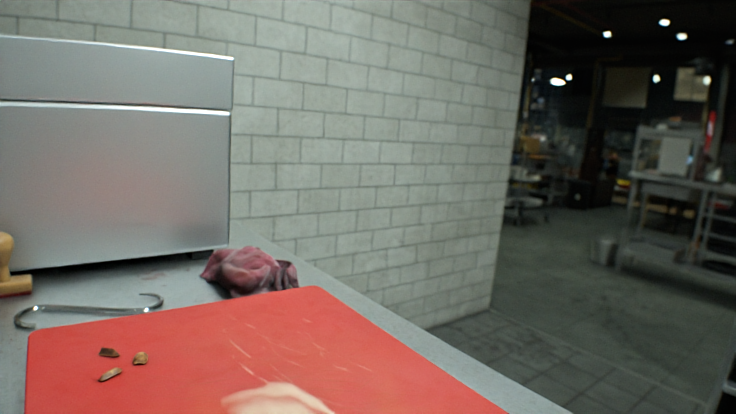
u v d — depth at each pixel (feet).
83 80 1.675
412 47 6.189
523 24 7.619
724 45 17.897
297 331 1.348
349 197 6.075
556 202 23.420
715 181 9.842
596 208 23.207
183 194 2.022
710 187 9.873
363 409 1.001
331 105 5.584
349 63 5.614
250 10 4.701
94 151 1.758
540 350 7.257
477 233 8.056
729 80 19.273
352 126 5.851
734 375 3.631
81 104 1.696
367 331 1.383
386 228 6.631
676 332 8.163
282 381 1.085
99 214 1.820
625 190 27.654
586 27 20.316
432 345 1.493
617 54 23.405
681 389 6.141
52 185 1.686
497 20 7.172
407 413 0.997
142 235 1.948
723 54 19.170
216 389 1.028
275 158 5.267
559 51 23.526
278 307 1.507
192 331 1.294
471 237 7.971
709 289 10.876
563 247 14.293
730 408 4.895
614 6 16.953
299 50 5.156
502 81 7.575
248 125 4.976
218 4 4.483
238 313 1.438
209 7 4.435
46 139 1.639
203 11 4.409
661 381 6.370
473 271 8.234
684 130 10.451
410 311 7.377
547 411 1.159
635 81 22.912
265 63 4.939
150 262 2.072
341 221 6.079
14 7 3.415
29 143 1.605
